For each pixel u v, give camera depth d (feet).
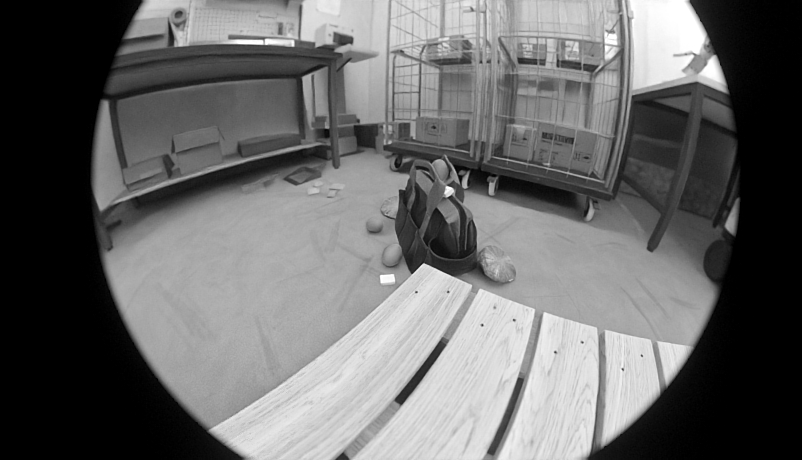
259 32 3.712
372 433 0.383
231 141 4.116
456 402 0.488
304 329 1.114
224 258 1.576
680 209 2.416
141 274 0.807
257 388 0.584
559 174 2.888
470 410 0.448
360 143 7.768
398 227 2.366
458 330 0.840
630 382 0.298
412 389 0.803
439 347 1.095
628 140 2.830
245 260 1.645
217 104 3.507
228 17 2.800
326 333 1.125
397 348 0.744
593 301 1.221
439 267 1.514
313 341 1.039
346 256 1.991
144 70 0.971
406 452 0.295
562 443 0.212
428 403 0.491
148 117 1.938
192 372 0.433
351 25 6.251
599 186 2.376
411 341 0.785
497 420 0.388
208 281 1.215
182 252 1.406
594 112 3.417
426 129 4.966
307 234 2.285
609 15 1.933
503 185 4.118
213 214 2.362
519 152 3.764
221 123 3.745
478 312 0.941
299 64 4.010
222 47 1.899
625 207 2.930
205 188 3.306
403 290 1.108
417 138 5.206
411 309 0.976
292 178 4.145
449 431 0.372
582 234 2.260
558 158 3.345
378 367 0.642
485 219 2.799
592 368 0.465
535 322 0.875
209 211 2.422
